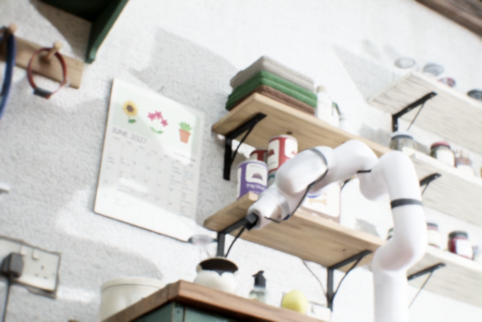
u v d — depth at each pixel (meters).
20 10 2.370
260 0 2.903
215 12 2.770
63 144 2.292
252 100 2.430
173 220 2.377
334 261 2.591
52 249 2.164
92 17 2.460
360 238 2.449
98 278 2.204
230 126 2.548
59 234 2.190
